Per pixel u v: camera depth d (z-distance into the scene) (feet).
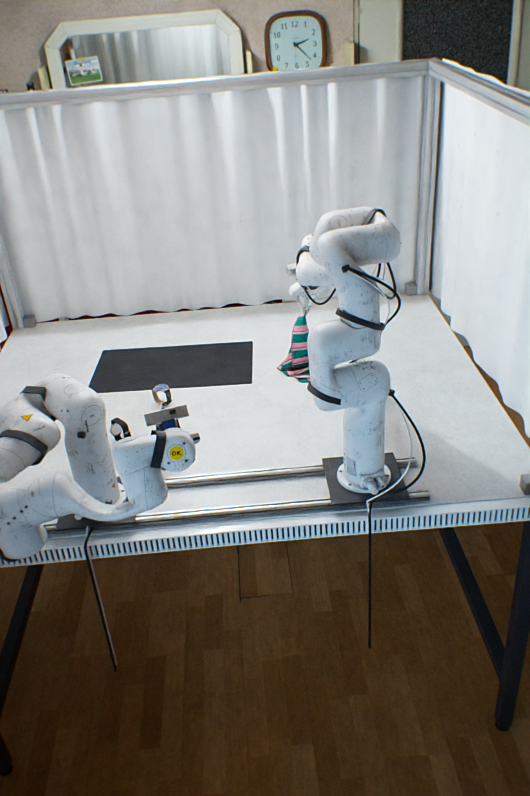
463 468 5.806
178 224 8.365
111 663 8.043
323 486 5.725
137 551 5.424
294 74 7.462
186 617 8.525
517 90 5.755
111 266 8.571
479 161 6.830
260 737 7.152
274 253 8.676
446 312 8.265
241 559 9.279
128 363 7.760
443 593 8.570
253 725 7.269
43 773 6.972
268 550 9.384
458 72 6.679
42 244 8.470
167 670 7.909
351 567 9.025
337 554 9.235
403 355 7.501
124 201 8.251
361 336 4.919
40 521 4.366
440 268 8.464
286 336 8.079
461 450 6.015
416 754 6.882
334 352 4.892
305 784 6.708
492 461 5.860
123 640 8.305
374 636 8.102
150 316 8.806
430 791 6.560
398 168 8.196
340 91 7.728
